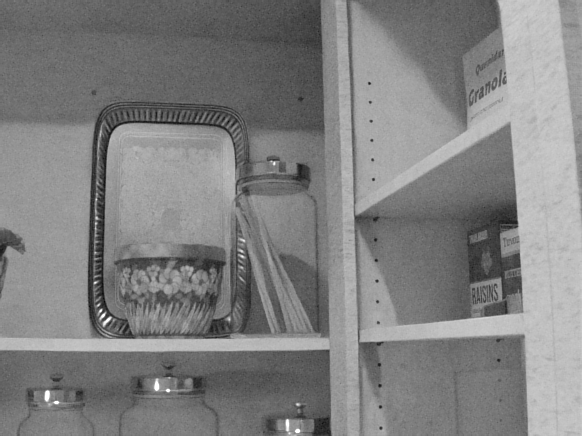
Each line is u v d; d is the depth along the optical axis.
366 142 1.178
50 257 1.397
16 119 1.429
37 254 1.393
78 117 1.454
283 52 1.563
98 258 1.394
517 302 0.679
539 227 0.568
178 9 1.400
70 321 1.383
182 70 1.513
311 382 1.452
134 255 1.190
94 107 1.464
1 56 1.445
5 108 1.428
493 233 1.064
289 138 1.532
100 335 1.363
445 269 1.167
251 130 1.519
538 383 0.561
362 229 1.151
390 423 1.106
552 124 0.551
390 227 1.161
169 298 1.185
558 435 0.528
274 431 1.195
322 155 1.539
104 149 1.442
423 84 1.216
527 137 0.588
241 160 1.490
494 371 1.153
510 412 1.146
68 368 1.367
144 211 1.437
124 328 1.376
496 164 0.823
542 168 0.566
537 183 0.572
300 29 1.503
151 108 1.474
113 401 1.373
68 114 1.451
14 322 1.362
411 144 1.193
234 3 1.381
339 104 1.153
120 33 1.501
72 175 1.432
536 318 0.568
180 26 1.477
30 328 1.366
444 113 1.215
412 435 1.109
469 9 1.261
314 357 1.462
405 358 1.128
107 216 1.421
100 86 1.474
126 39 1.501
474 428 1.130
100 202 1.417
